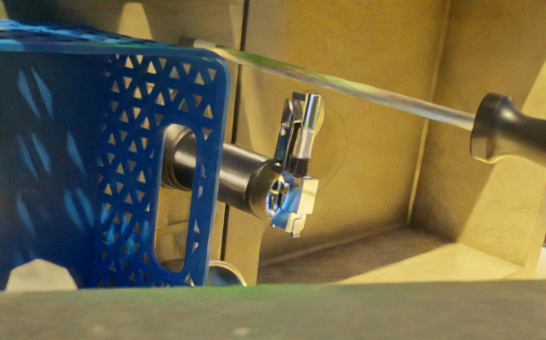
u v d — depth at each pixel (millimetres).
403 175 1312
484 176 1264
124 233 598
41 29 499
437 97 1286
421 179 1337
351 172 1206
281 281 1085
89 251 619
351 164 1199
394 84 1210
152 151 565
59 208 586
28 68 532
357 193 1235
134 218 589
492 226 1274
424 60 1246
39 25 520
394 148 1267
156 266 585
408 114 1264
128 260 601
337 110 1133
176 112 545
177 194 675
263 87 706
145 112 561
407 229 1347
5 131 535
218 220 721
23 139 547
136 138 571
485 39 1215
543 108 1182
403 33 1184
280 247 1143
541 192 1211
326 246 1220
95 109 580
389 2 1136
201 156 539
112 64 571
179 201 679
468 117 484
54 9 539
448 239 1328
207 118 530
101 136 591
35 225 576
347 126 1161
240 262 762
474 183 1278
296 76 557
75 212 598
